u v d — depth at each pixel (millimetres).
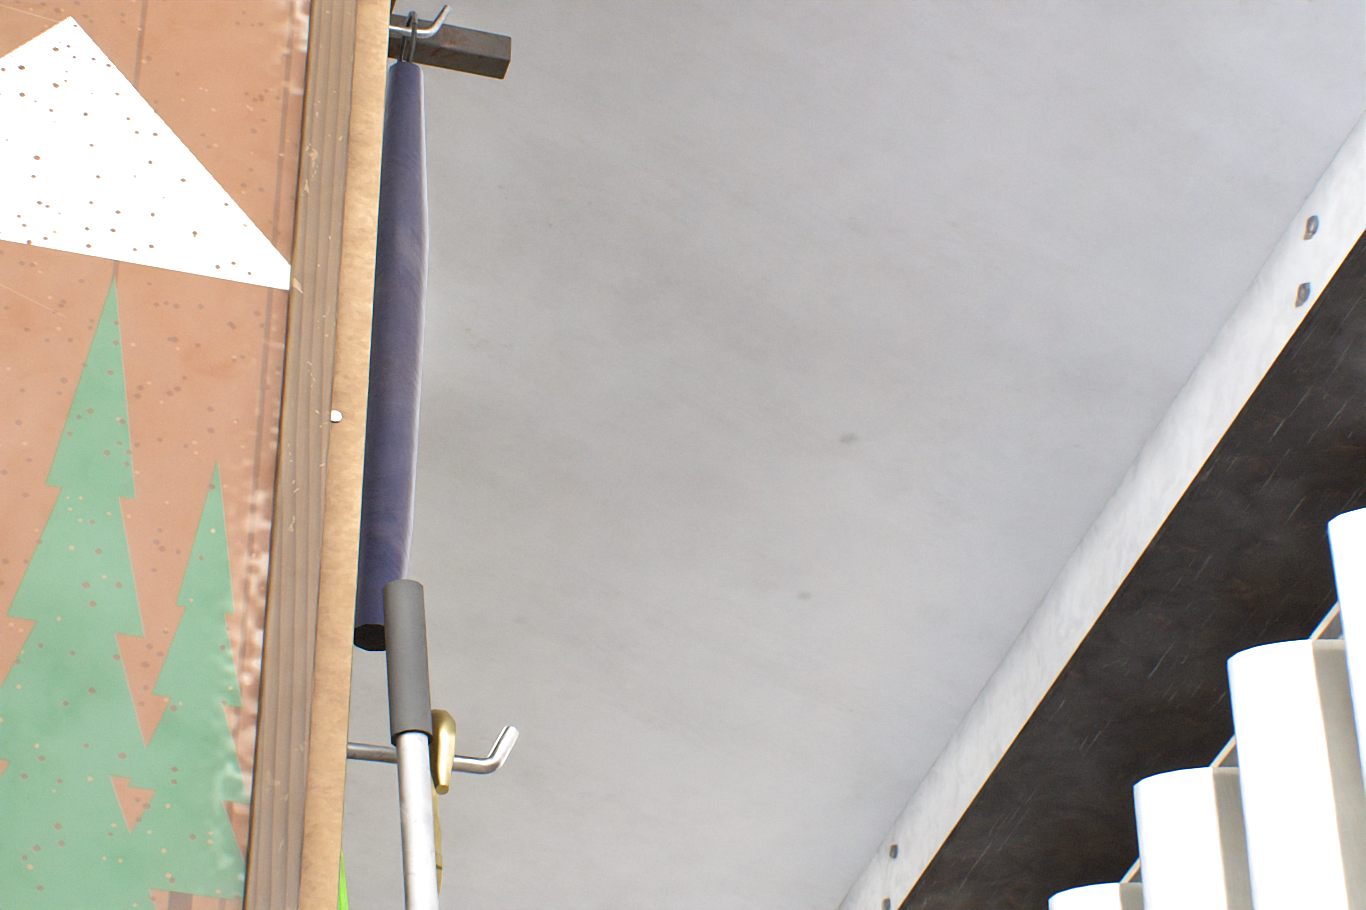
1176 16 3389
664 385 3831
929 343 3775
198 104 2393
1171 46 3421
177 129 2376
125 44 2404
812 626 4188
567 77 3454
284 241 2349
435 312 3734
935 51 3426
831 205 3601
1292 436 3666
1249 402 3633
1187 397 3813
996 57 3433
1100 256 3664
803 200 3595
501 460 3935
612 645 4219
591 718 4342
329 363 2291
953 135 3520
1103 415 3873
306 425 2259
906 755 4409
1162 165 3555
